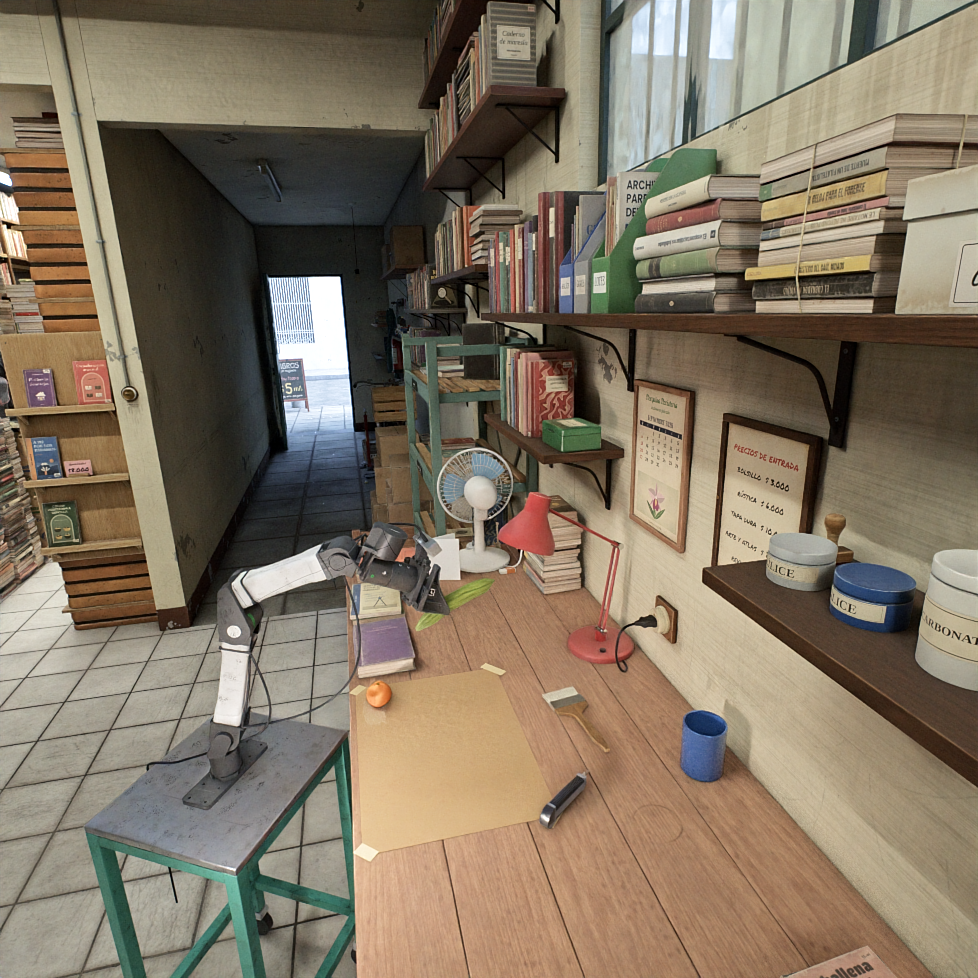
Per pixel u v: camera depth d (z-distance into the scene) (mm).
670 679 1513
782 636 736
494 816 1123
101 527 3422
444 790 1187
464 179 2897
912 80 757
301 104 2997
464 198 3303
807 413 980
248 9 2849
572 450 1619
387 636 1683
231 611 1206
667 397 1382
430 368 2228
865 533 890
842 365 892
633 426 1548
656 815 1116
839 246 647
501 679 1539
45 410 3119
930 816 826
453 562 2095
